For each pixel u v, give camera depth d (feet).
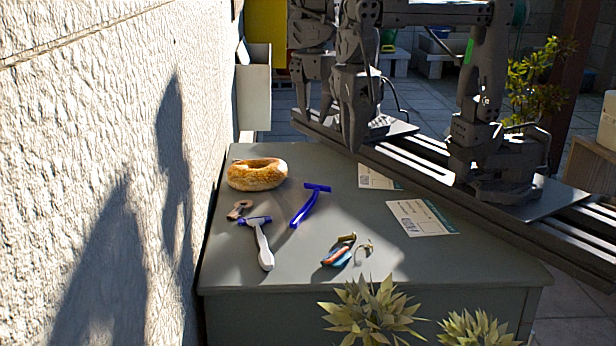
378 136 2.741
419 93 13.812
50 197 0.646
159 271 1.248
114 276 0.899
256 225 2.018
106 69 0.868
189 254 1.685
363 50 1.550
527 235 1.931
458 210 2.187
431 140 2.753
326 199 2.334
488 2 1.715
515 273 1.802
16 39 0.565
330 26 1.971
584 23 6.785
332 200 2.325
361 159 2.728
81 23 0.757
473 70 1.903
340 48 1.769
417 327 1.864
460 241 2.003
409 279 1.755
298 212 2.122
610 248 1.730
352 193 2.399
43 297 0.624
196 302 1.823
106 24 0.907
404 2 1.610
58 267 0.668
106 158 0.863
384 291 1.129
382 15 1.616
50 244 0.645
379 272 1.791
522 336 1.930
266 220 2.099
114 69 0.911
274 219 2.139
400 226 2.107
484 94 1.819
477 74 1.923
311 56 2.009
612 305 5.306
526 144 2.010
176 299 1.457
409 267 1.824
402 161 2.453
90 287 0.782
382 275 1.775
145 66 1.132
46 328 0.631
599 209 2.007
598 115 12.100
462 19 1.687
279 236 2.012
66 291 0.692
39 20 0.621
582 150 6.489
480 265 1.845
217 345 1.834
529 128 2.107
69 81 0.710
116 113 0.920
